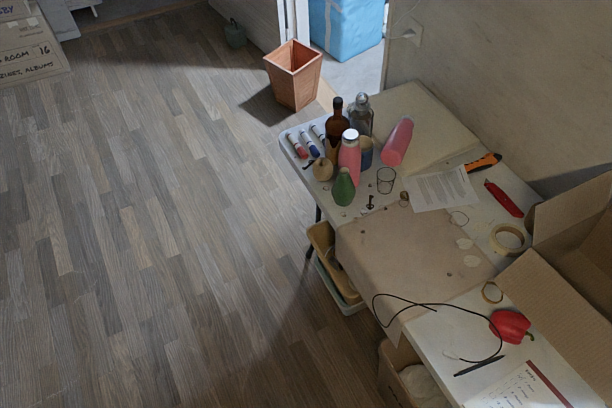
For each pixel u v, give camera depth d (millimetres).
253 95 3055
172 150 2779
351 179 1488
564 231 1245
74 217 2506
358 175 1552
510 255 1410
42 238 2433
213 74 3198
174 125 2908
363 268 1413
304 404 1898
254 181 2612
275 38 3071
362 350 2018
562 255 1395
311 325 2092
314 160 1675
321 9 3104
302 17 2987
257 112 2956
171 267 2299
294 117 2917
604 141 1296
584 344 1104
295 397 1915
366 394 1912
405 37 1831
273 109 2968
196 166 2695
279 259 2301
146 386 1967
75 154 2783
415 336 1279
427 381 1777
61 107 3037
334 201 1554
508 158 1642
